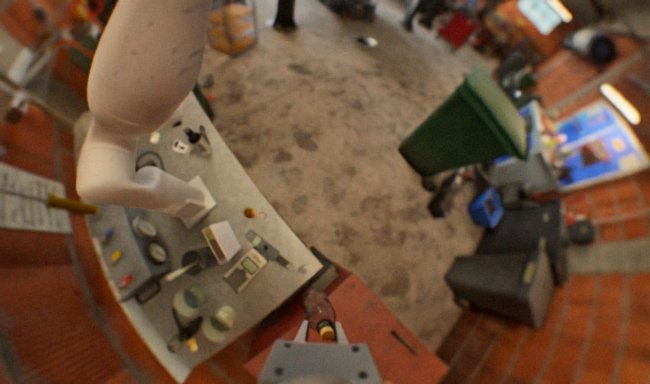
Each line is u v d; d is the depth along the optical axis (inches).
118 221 11.73
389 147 67.86
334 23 93.78
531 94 73.79
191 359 12.01
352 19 100.98
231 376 15.93
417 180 65.81
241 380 16.49
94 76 2.37
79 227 10.71
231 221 18.05
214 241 12.66
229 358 18.85
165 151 18.66
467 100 32.55
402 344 15.94
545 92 91.37
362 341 15.56
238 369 18.12
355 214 56.79
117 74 2.53
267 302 16.16
